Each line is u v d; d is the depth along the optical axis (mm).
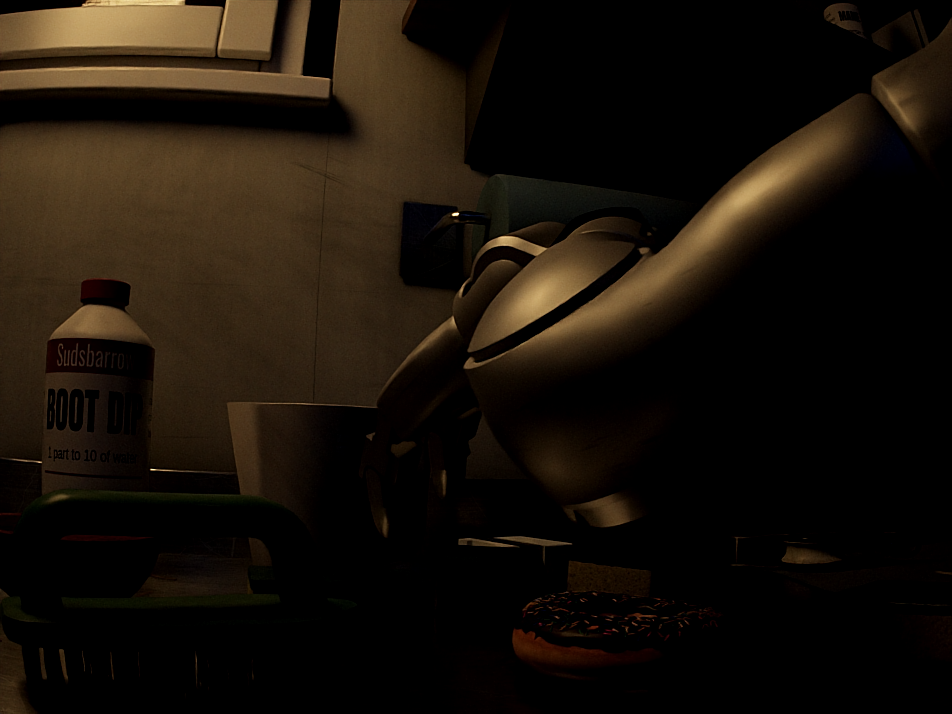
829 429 932
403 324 790
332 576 423
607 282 207
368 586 406
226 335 740
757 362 168
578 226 375
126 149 728
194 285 736
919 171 139
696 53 825
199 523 292
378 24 817
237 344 742
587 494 212
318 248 774
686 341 174
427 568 693
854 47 745
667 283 180
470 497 766
